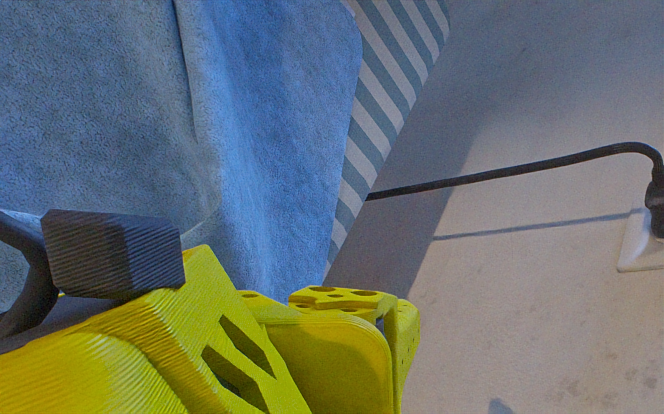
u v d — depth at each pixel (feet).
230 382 0.235
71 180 0.706
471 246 1.496
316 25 1.021
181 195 0.826
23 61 0.659
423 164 1.846
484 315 1.336
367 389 0.352
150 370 0.172
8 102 0.649
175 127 0.805
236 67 0.881
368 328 0.337
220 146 0.739
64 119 0.697
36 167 0.675
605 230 1.282
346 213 1.129
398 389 0.469
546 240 1.363
